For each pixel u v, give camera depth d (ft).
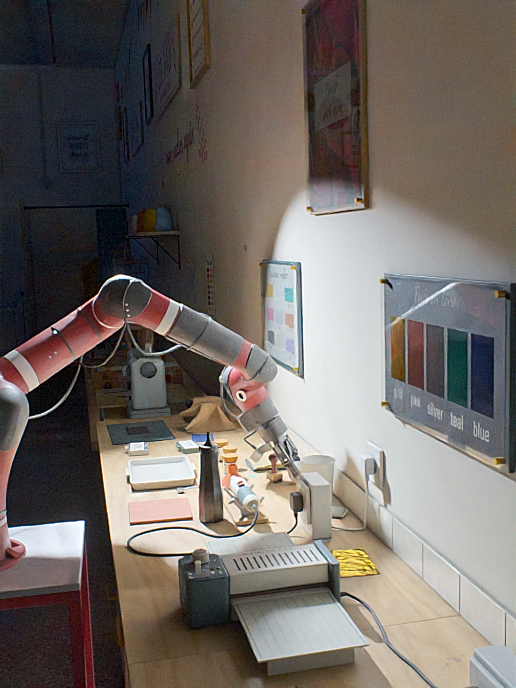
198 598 4.418
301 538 5.757
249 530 5.828
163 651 4.224
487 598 4.186
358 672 3.958
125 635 4.410
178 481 7.037
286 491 6.845
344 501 6.430
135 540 5.823
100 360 17.220
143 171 22.198
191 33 12.451
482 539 4.255
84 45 27.941
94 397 13.462
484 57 3.934
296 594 4.573
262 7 8.153
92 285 31.979
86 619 6.482
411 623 4.441
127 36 24.714
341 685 3.848
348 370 6.219
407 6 4.766
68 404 25.931
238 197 9.886
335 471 6.615
